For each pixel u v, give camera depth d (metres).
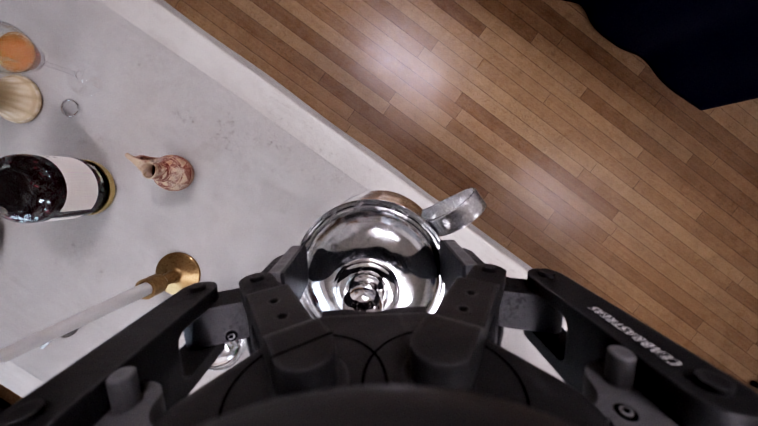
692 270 1.283
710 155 1.247
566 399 0.050
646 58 1.167
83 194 0.435
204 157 0.490
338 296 0.141
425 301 0.144
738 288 1.292
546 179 1.247
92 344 0.511
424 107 1.219
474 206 0.149
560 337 0.094
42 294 0.505
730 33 0.901
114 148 0.489
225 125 0.481
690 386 0.051
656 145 1.241
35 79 0.480
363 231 0.141
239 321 0.097
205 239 0.502
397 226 0.143
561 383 0.054
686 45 1.019
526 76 1.214
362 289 0.123
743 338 1.309
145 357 0.067
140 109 0.483
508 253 0.589
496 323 0.082
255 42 1.192
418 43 1.200
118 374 0.058
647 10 0.979
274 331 0.063
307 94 1.210
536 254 1.270
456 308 0.070
